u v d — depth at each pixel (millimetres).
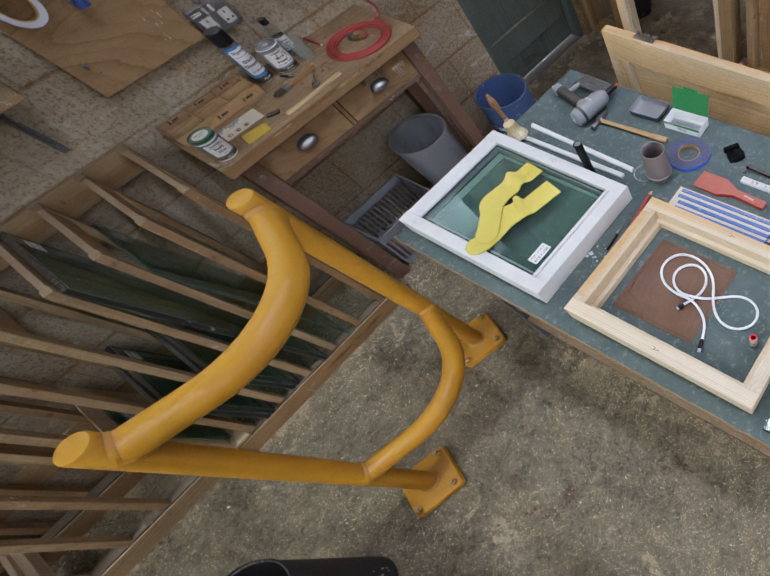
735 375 1084
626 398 1974
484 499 1826
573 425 1937
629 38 1676
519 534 1758
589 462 1862
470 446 1928
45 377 1672
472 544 1754
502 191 1334
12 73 1355
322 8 1901
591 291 1152
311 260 1855
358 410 2038
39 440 1407
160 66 1593
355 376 2116
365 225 2358
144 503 1753
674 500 1773
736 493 1769
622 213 1333
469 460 1901
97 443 906
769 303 1164
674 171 1393
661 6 3282
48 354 1616
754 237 1253
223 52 1649
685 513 1749
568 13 3031
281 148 1705
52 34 1365
